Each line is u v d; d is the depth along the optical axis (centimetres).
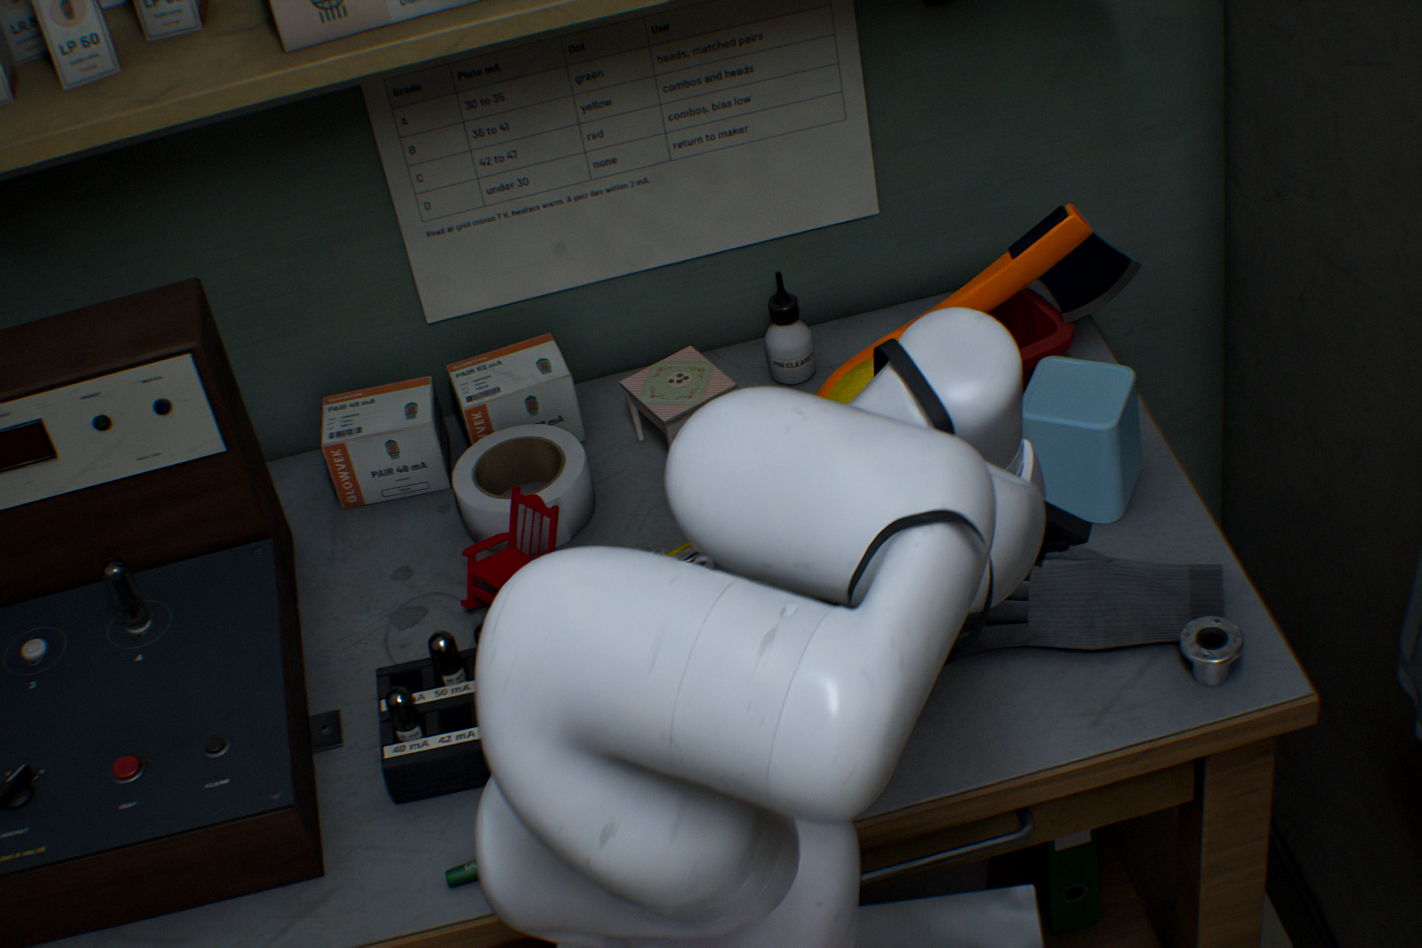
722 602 82.3
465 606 170.4
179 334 159.0
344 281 182.8
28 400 157.4
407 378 190.7
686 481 90.4
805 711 79.3
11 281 175.4
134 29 156.9
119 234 174.9
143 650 162.5
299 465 191.2
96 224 173.8
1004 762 152.2
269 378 187.5
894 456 87.8
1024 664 159.2
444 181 178.2
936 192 189.7
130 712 157.5
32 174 169.5
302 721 162.1
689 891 90.0
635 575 83.3
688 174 182.8
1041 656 159.6
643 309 191.3
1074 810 160.9
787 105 180.4
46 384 157.3
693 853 88.9
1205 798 162.2
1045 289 194.3
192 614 164.9
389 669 163.1
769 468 88.7
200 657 161.0
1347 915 211.1
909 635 82.0
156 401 159.8
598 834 86.5
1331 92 163.8
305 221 178.1
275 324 184.1
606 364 194.4
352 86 171.0
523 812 85.9
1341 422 180.8
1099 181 192.5
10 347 161.7
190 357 158.1
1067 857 199.9
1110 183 192.9
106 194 172.2
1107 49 183.5
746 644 80.8
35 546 166.6
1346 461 182.0
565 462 177.7
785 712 79.6
